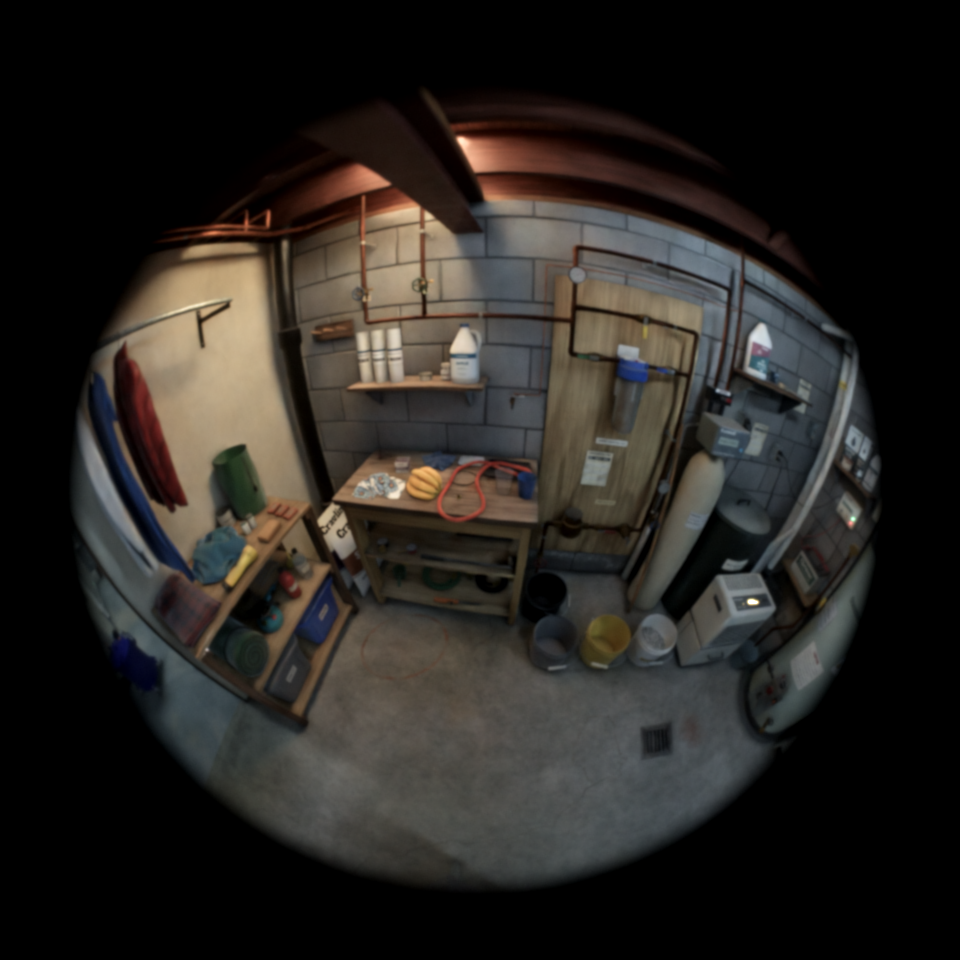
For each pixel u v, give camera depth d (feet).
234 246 2.322
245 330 3.299
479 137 1.651
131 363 1.012
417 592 5.527
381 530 5.288
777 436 3.595
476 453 5.108
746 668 3.513
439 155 1.439
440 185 1.486
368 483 4.244
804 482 3.818
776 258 2.003
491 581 5.769
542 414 4.505
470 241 3.150
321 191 2.147
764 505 4.443
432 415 4.833
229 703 3.158
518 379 4.257
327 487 5.540
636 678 4.092
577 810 2.249
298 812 1.845
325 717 3.526
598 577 6.191
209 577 2.467
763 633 4.021
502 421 4.691
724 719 2.821
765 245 1.455
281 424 4.703
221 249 2.117
